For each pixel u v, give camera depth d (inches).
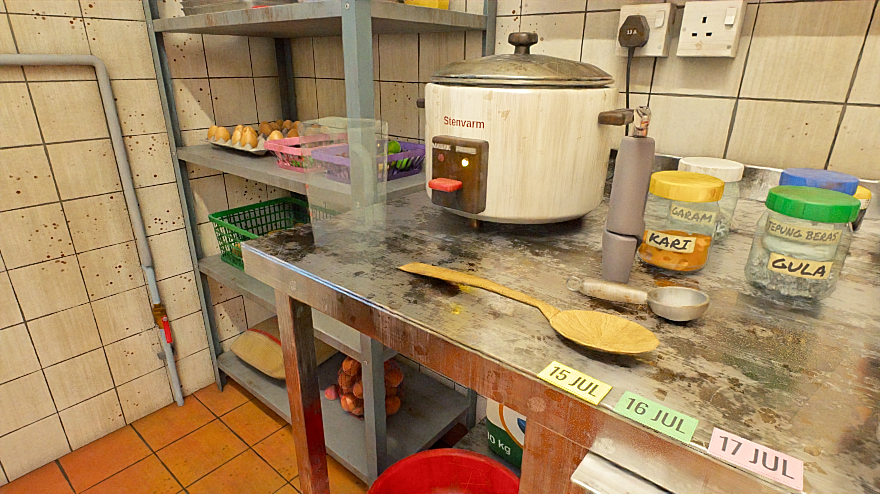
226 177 62.10
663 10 32.26
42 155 46.82
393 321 17.88
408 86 50.86
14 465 51.32
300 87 62.69
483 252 23.28
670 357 15.08
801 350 15.51
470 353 15.72
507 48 42.34
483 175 23.81
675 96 34.87
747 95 32.06
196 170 58.88
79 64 46.60
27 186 46.50
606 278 20.08
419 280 20.20
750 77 31.67
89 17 47.00
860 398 13.26
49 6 44.46
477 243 24.43
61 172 48.35
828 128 29.83
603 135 24.65
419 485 40.23
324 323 45.78
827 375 14.26
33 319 49.53
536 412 14.59
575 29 38.10
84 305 52.92
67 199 49.31
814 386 13.76
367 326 19.06
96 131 49.82
